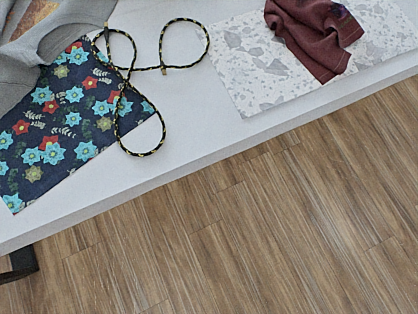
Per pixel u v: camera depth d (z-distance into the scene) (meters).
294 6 0.577
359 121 1.407
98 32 0.570
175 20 0.586
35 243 1.136
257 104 0.539
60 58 0.545
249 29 0.594
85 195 0.468
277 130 0.577
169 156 0.499
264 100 0.543
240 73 0.558
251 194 1.256
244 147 0.582
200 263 1.153
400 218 1.266
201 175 1.268
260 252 1.182
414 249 1.227
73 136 0.498
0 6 0.561
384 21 0.624
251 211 1.233
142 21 0.586
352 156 1.345
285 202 1.255
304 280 1.158
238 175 1.279
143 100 0.528
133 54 0.560
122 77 0.525
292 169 1.305
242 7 0.615
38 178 0.471
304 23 0.592
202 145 0.509
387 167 1.339
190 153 0.503
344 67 0.564
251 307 1.114
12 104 0.505
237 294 1.126
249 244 1.189
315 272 1.171
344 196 1.281
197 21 0.584
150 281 1.120
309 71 0.569
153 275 1.127
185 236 1.182
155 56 0.561
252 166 1.297
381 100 1.454
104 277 1.113
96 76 0.538
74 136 0.498
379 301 1.153
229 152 0.566
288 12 0.590
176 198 1.229
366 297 1.154
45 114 0.507
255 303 1.120
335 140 1.365
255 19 0.603
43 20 0.559
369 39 0.606
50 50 0.544
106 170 0.484
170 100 0.533
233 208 1.232
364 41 0.604
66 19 0.560
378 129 1.400
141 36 0.574
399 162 1.351
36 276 1.100
